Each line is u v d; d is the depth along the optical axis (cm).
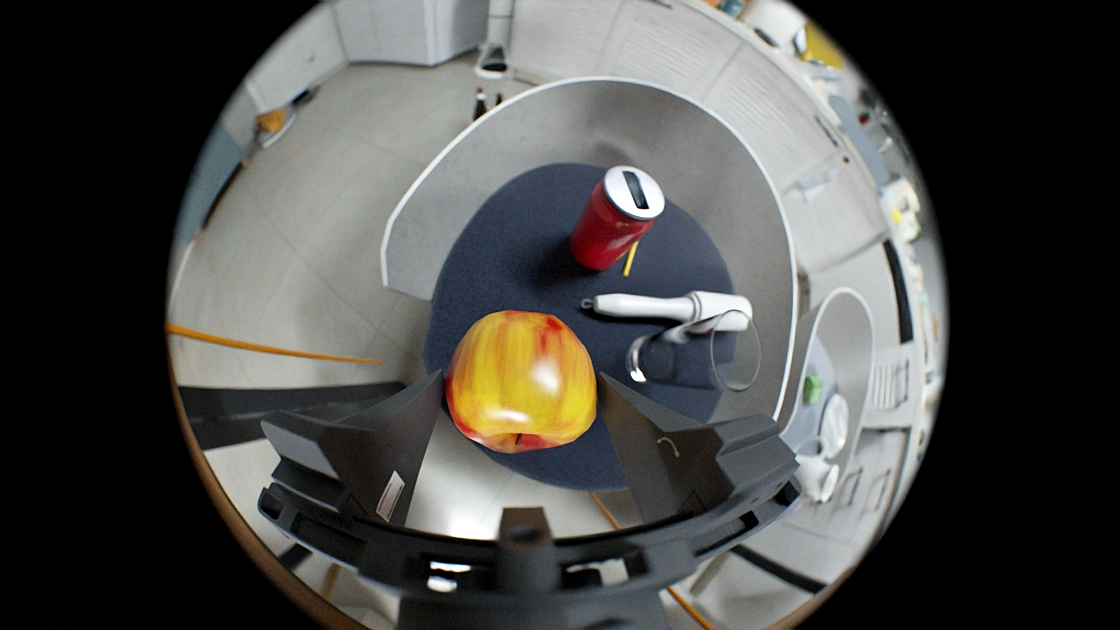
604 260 27.2
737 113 67.8
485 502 63.9
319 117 78.6
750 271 34.5
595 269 29.9
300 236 67.0
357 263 71.2
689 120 26.6
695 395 30.5
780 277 29.8
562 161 35.4
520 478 67.9
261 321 56.2
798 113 47.4
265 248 61.1
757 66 42.8
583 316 29.7
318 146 75.4
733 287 36.2
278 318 59.2
